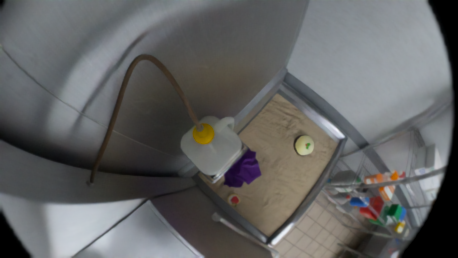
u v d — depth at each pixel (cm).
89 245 21.0
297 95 96.4
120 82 18.5
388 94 37.2
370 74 43.0
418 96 18.6
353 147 78.9
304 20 56.9
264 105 101.5
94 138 19.8
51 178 8.9
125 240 23.2
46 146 11.3
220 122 37.9
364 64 43.5
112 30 12.8
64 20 7.2
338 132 80.4
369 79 44.9
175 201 40.5
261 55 50.7
